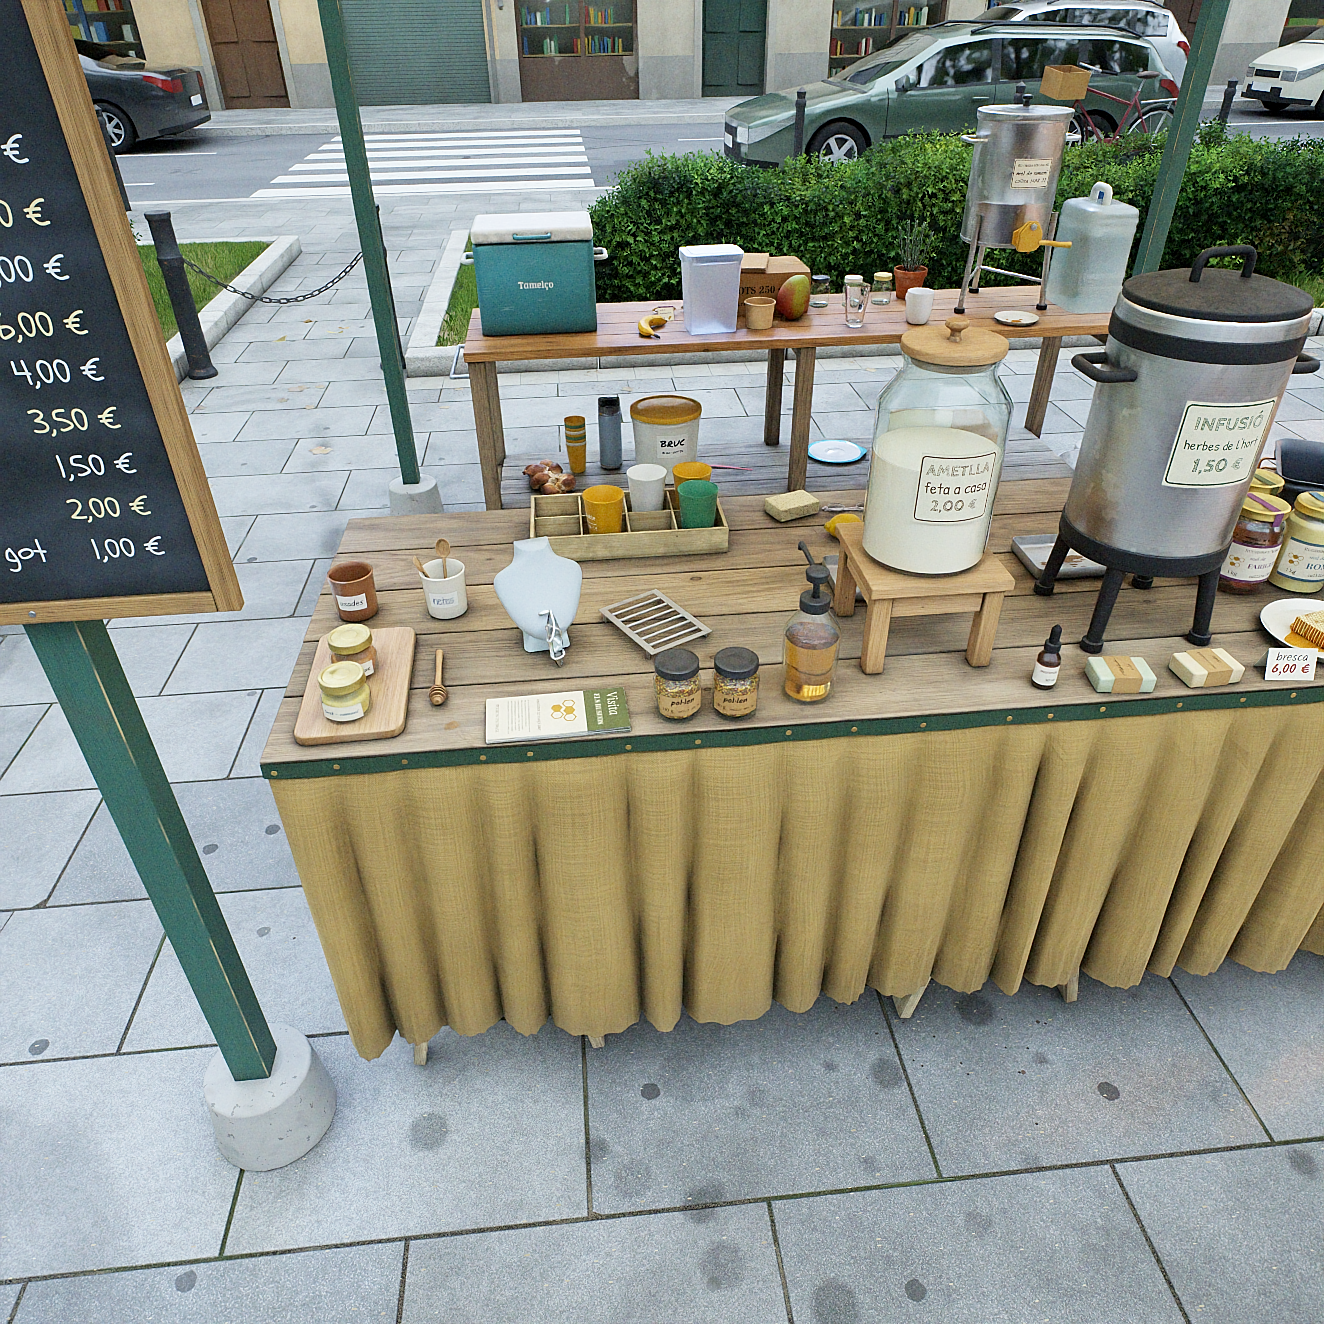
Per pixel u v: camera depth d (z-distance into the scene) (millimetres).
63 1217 1614
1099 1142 1693
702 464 1848
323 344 5655
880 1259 1543
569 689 1435
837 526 1521
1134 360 1295
